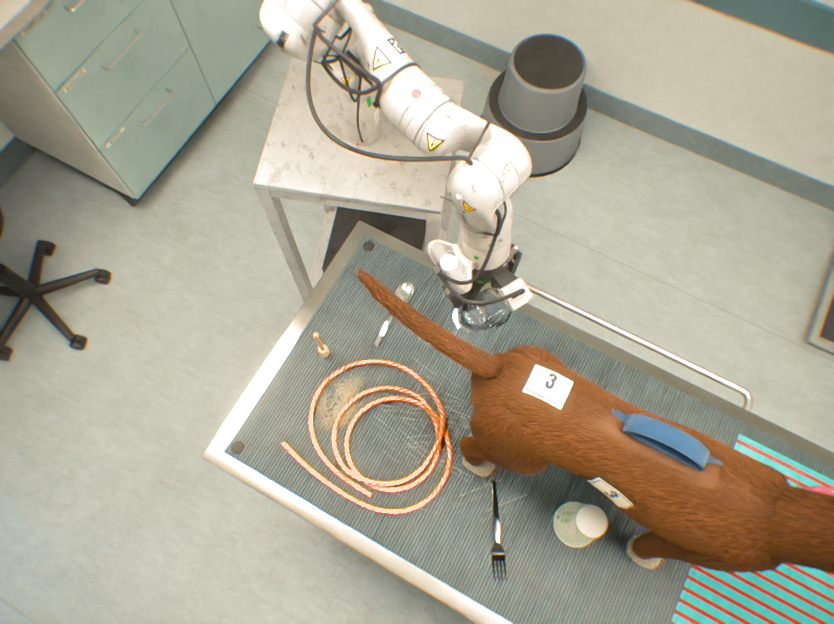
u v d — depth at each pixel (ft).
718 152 7.720
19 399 6.778
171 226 7.561
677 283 7.261
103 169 6.917
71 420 6.692
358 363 3.946
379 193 4.412
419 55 8.529
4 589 6.082
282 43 2.398
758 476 2.404
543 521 3.625
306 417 3.854
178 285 7.272
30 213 7.634
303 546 6.218
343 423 3.840
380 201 4.388
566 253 7.409
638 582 3.504
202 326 7.083
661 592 3.485
